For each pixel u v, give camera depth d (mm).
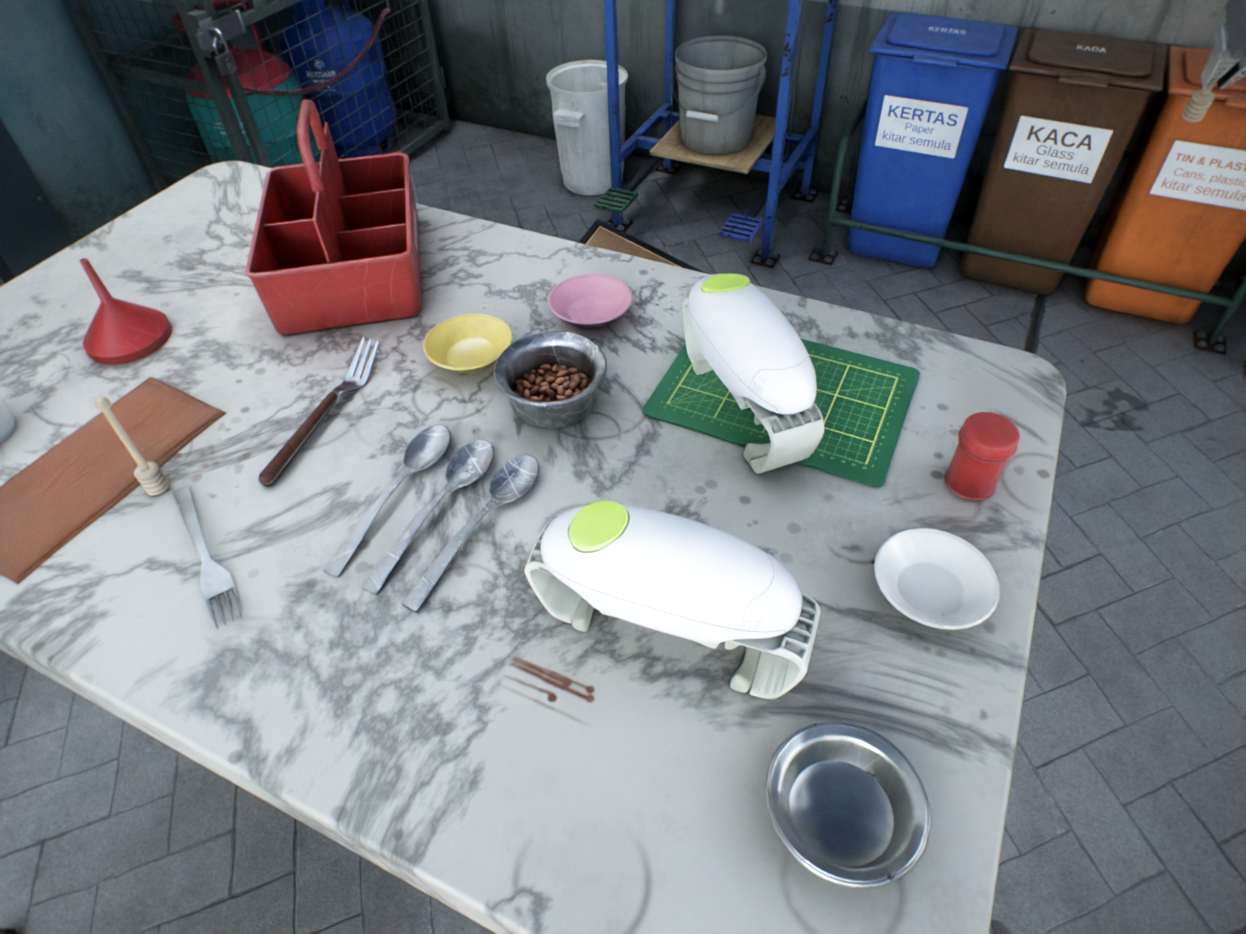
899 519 695
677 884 502
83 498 736
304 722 583
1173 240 1930
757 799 536
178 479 754
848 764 544
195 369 865
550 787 546
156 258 1020
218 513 723
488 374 844
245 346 890
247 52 2339
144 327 881
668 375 830
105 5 2206
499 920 493
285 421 804
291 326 889
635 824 527
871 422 773
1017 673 593
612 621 634
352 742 572
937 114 1966
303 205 1033
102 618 650
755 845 516
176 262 1012
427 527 705
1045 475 725
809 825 521
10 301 964
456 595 655
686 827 525
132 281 985
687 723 574
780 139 2060
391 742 571
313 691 600
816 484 725
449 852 519
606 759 558
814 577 656
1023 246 2101
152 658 623
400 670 610
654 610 538
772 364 671
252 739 576
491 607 646
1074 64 1789
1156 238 1943
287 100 2368
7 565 686
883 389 805
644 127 2443
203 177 1166
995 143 1971
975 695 582
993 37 1907
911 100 1969
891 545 652
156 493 738
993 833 517
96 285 848
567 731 572
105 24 2221
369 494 733
